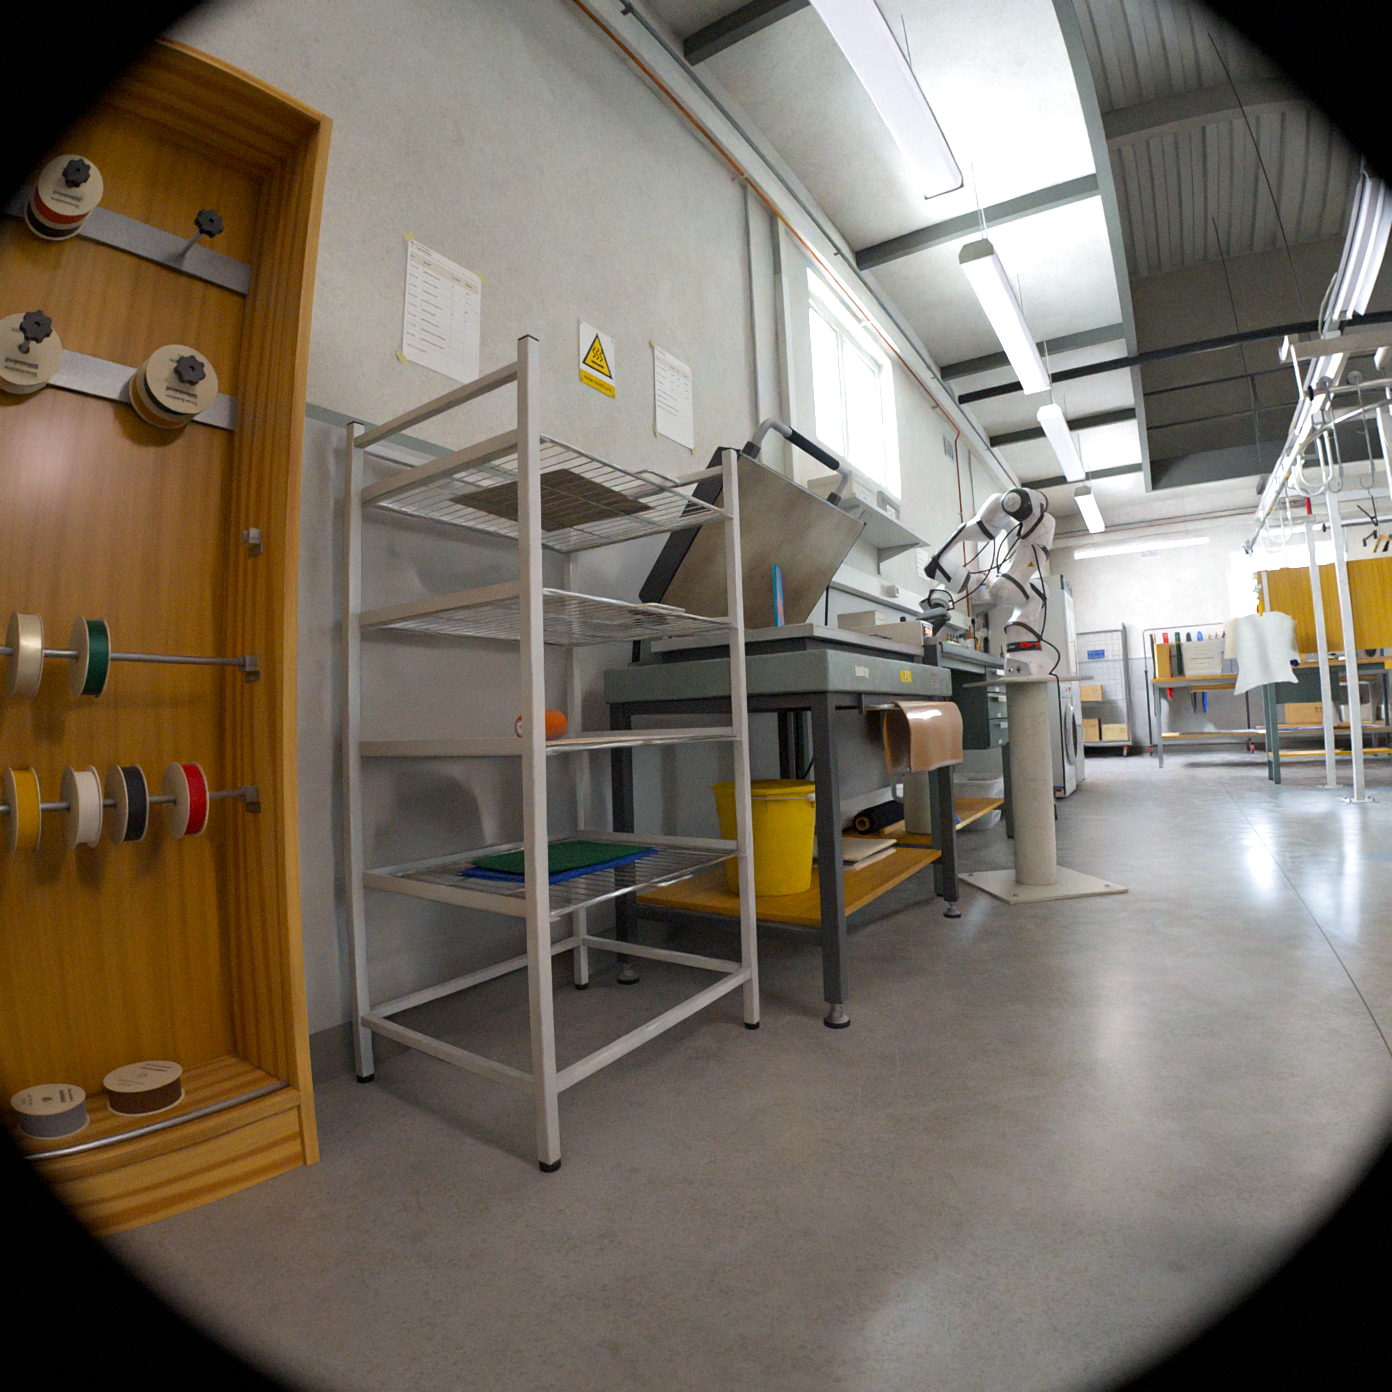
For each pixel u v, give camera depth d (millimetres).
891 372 4423
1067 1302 664
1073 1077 1171
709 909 1691
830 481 3078
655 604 1245
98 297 988
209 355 1142
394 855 1414
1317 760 6545
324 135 1099
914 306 4655
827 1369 613
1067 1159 936
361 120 1423
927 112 2158
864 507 3137
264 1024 1036
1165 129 6128
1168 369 9173
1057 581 5684
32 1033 851
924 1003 1562
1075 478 5903
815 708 1520
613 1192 932
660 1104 1176
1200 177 7324
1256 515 8307
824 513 2178
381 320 1463
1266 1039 1205
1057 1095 1117
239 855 1088
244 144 1114
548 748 1058
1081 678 2484
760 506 1917
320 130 1093
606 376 2077
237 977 1090
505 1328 677
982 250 2923
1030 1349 604
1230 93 5750
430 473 1223
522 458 1063
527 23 1871
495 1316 694
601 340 2068
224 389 1164
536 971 1003
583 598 1142
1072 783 5333
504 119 1786
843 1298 715
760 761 2677
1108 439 7039
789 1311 700
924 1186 911
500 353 1742
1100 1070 1184
